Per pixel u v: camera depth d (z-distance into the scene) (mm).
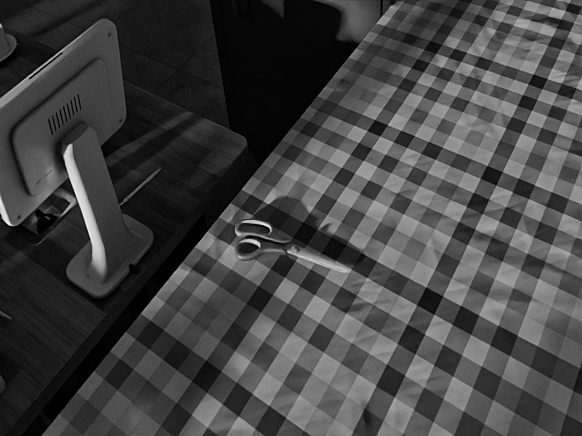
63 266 1202
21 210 996
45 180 1002
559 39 1285
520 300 887
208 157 1371
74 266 1181
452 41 1312
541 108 1151
